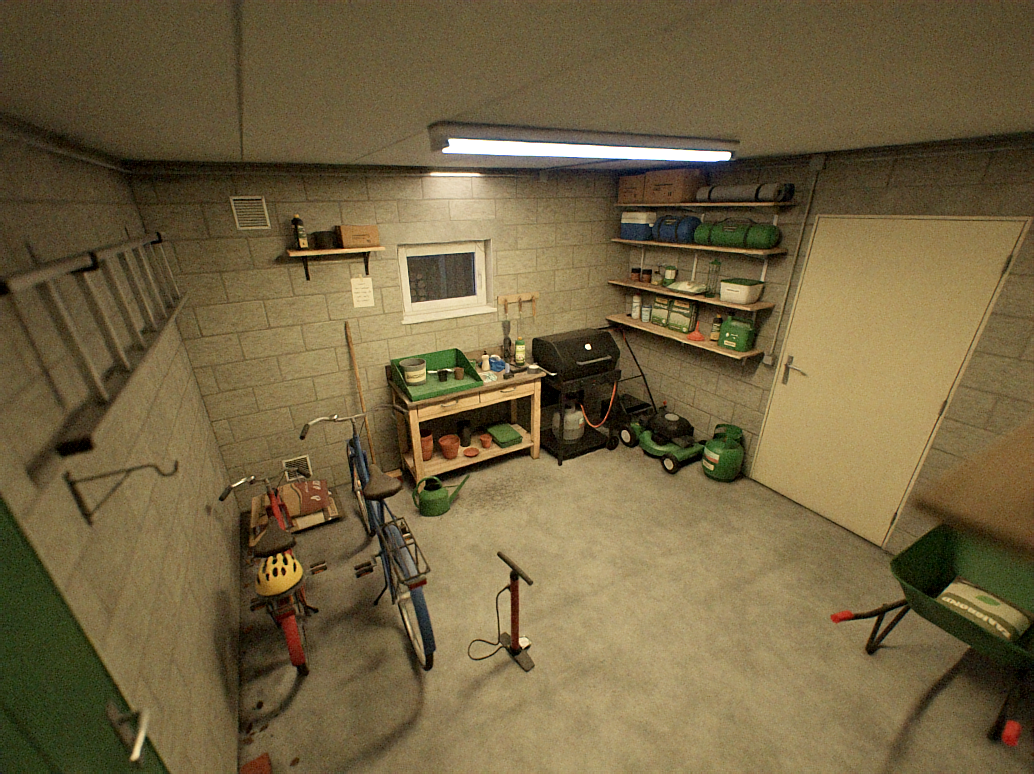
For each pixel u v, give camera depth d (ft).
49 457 3.398
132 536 4.532
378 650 7.656
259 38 2.294
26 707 2.561
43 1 1.852
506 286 12.489
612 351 12.311
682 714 6.620
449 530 10.425
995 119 5.368
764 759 6.075
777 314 10.526
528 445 12.890
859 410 9.443
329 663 7.456
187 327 9.213
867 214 8.597
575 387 11.907
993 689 6.882
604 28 2.249
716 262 10.873
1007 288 7.194
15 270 3.575
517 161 9.550
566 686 7.030
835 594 8.560
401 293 11.526
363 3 1.918
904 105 4.411
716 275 11.720
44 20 2.036
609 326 14.831
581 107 4.143
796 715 6.581
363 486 8.920
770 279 10.496
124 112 3.993
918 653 7.437
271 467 11.115
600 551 9.713
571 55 2.656
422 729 6.495
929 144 7.632
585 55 2.661
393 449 12.624
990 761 6.016
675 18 2.144
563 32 2.291
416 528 10.510
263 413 10.556
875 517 9.616
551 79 3.170
